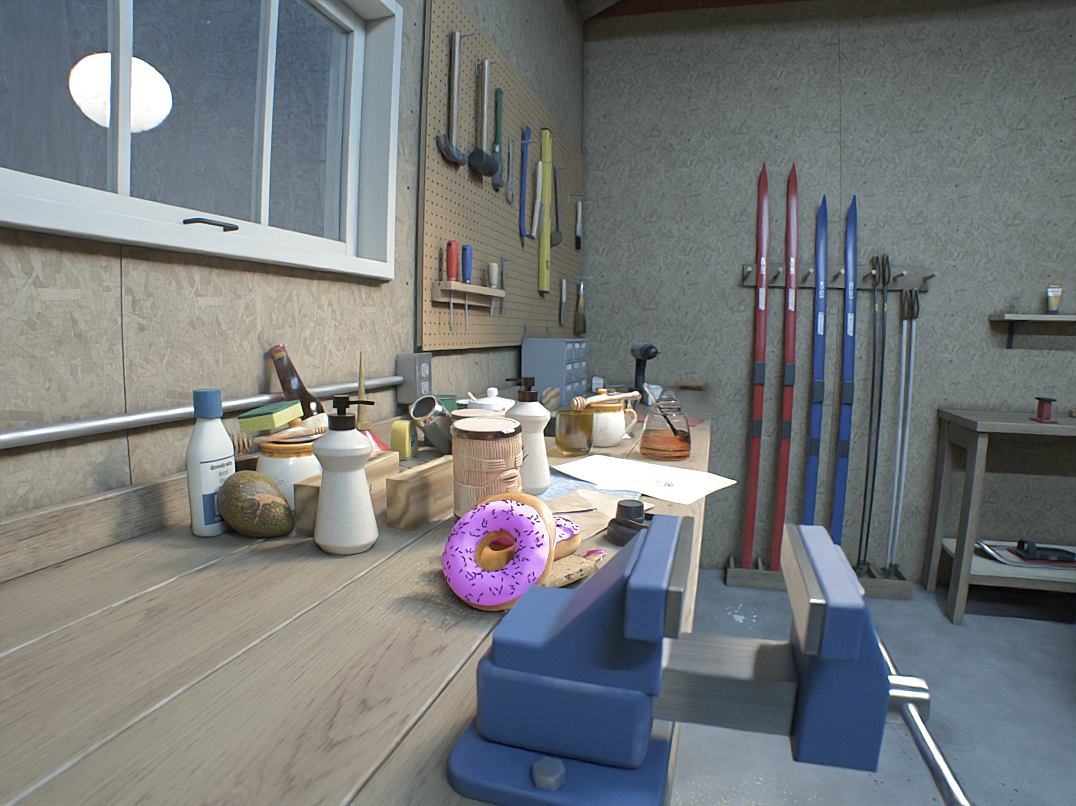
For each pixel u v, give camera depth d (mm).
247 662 411
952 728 1556
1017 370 2381
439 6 1310
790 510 2740
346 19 1108
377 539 697
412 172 1306
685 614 516
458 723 358
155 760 300
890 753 1468
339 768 308
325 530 635
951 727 1561
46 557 542
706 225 2738
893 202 2477
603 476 1014
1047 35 2228
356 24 1142
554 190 2342
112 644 415
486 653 325
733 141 2661
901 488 2516
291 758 313
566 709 300
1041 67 2244
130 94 690
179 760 302
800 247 2621
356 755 321
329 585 560
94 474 617
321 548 648
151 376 692
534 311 2162
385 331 1242
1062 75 2225
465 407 1381
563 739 303
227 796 279
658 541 324
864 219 2523
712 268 2750
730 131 2660
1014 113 2289
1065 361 2318
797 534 331
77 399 595
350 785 295
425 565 623
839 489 2562
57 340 570
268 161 954
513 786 285
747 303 2717
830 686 263
